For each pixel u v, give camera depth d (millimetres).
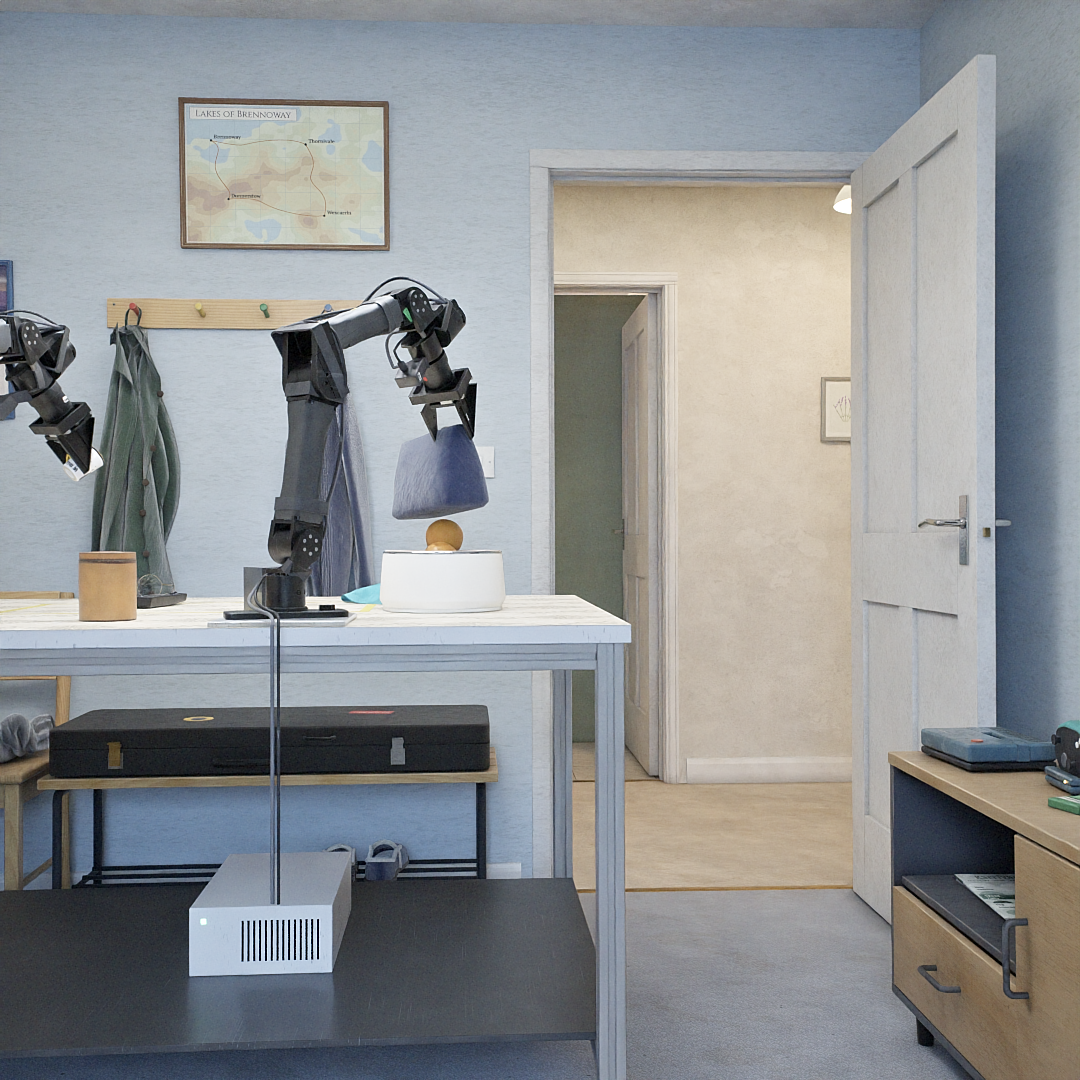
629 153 3520
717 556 5162
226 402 3476
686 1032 2573
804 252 5180
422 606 2230
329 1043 1949
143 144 3464
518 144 3518
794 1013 2674
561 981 2195
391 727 3053
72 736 3013
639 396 5627
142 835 3465
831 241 5186
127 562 2065
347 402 3372
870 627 3439
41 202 3450
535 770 3507
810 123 3560
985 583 2692
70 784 3013
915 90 3576
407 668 1915
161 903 2678
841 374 5188
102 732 3017
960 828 2567
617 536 6196
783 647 5177
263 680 3482
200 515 3473
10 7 3421
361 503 3386
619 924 1933
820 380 5184
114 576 2049
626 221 5142
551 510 3567
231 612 1968
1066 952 1816
